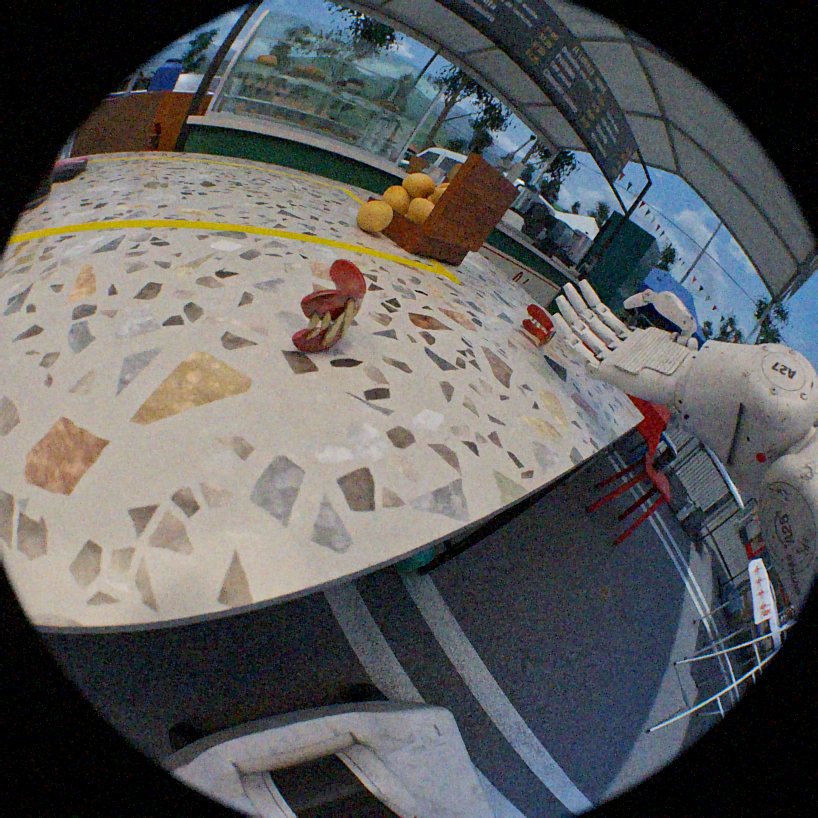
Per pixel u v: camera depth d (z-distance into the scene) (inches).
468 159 11.73
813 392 2.69
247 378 4.85
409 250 15.25
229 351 5.02
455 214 13.96
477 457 6.38
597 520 65.13
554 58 31.27
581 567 51.39
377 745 11.38
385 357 7.27
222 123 21.87
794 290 31.94
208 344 4.86
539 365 12.66
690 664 41.05
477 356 9.89
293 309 6.85
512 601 39.86
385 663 26.83
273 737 9.94
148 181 8.83
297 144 30.59
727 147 34.05
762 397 4.00
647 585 56.95
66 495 2.00
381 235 15.69
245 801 4.33
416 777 9.49
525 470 6.90
